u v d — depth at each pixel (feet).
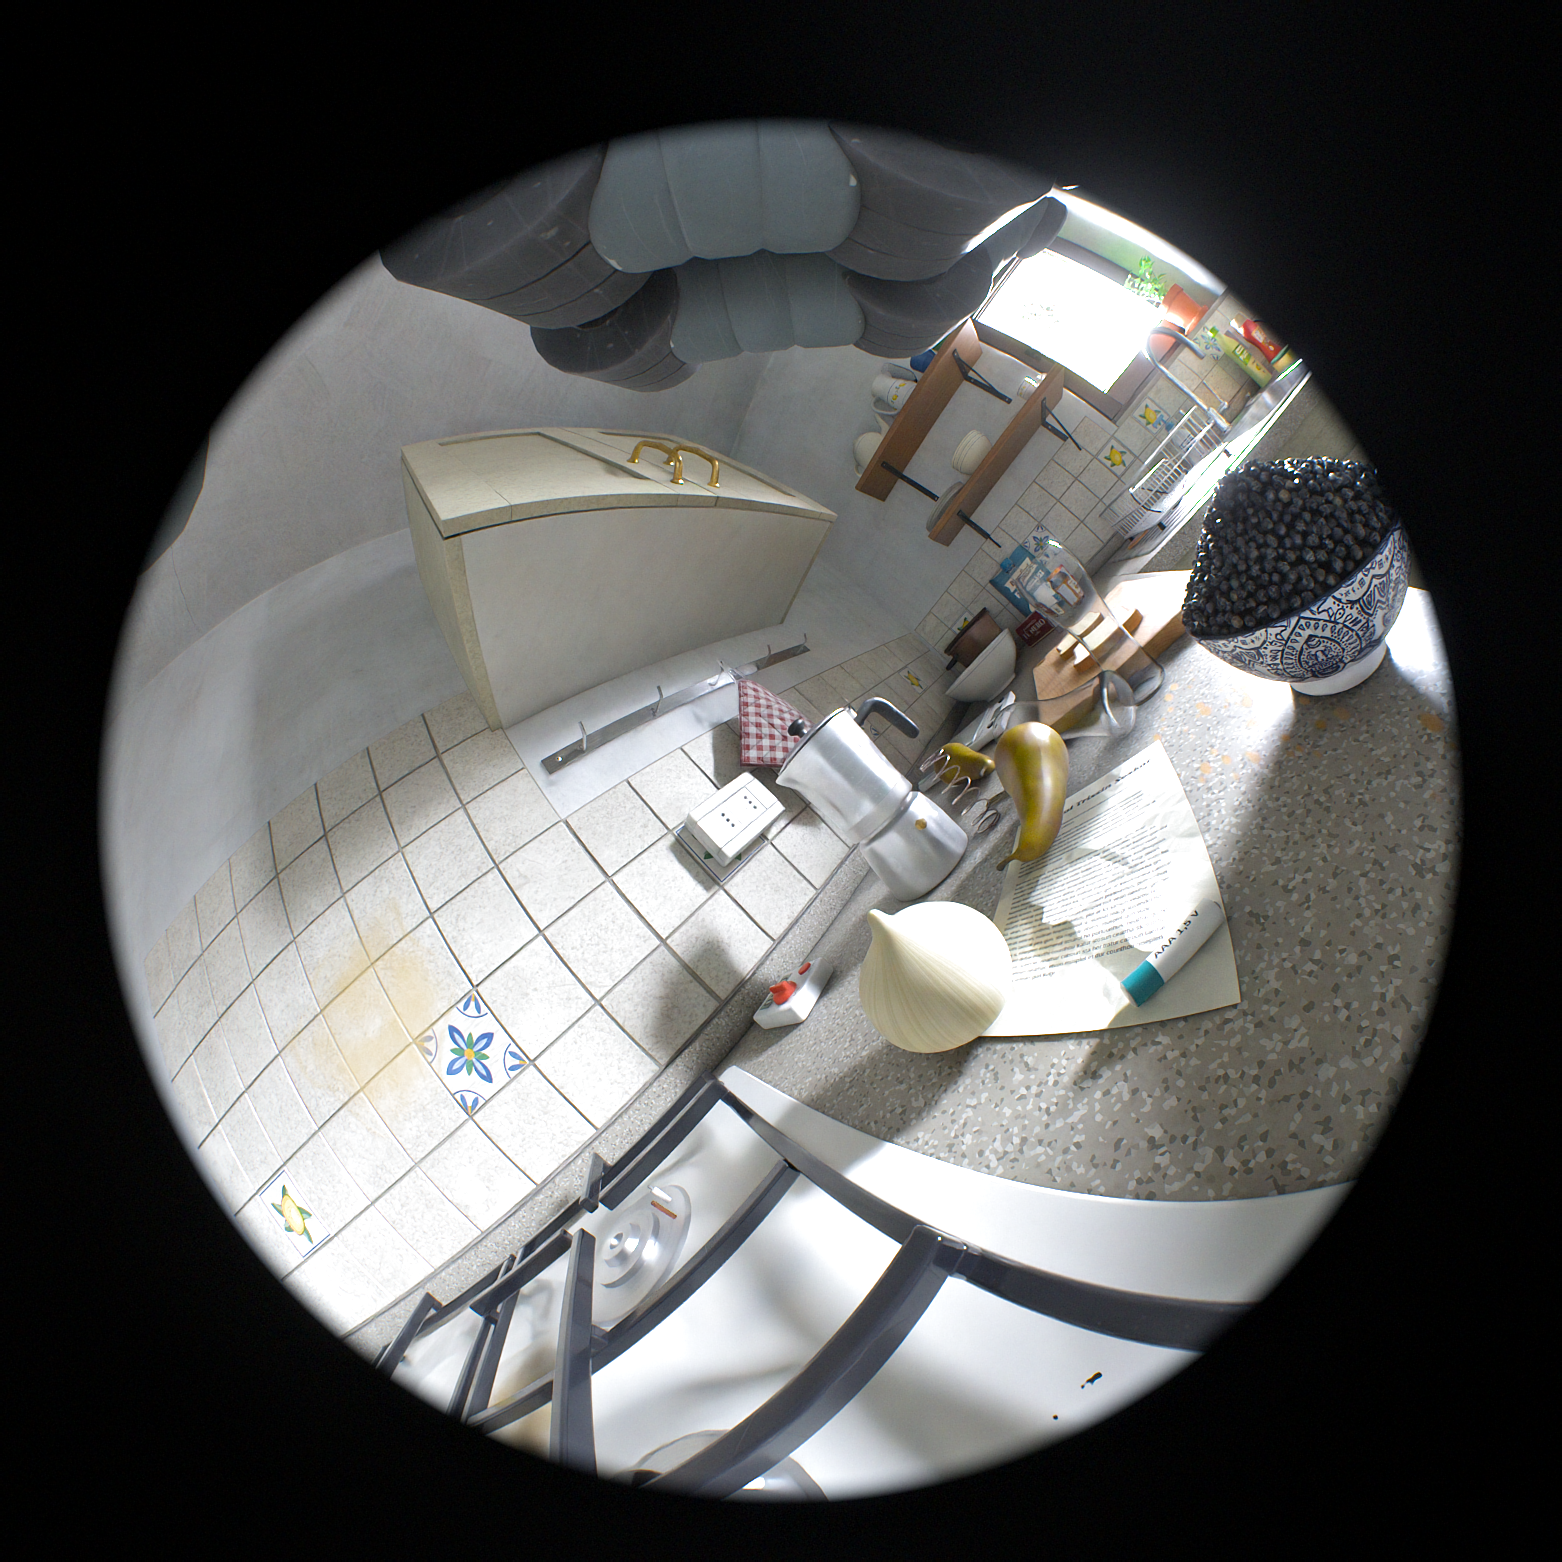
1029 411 1.394
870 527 3.517
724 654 2.239
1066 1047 0.275
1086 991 0.306
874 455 2.431
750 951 1.354
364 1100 0.433
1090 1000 0.291
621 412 2.258
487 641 0.970
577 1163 0.694
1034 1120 0.232
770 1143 0.397
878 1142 0.350
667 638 1.852
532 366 1.200
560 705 1.552
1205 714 0.350
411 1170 0.403
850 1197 0.230
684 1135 0.518
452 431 1.222
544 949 1.036
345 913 0.681
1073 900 0.444
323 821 0.740
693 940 1.285
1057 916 0.453
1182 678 0.459
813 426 2.969
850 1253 0.205
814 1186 0.338
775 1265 0.228
